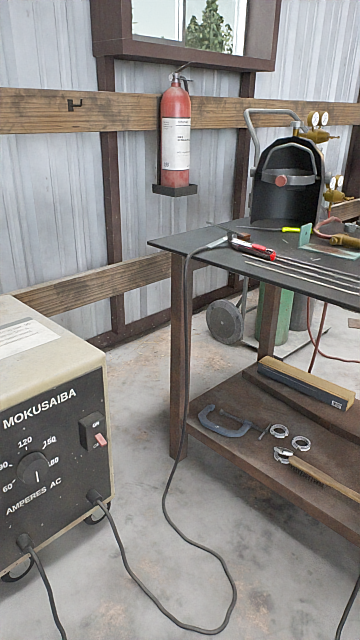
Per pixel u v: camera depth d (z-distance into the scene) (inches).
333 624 43.84
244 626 43.51
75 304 74.40
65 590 46.39
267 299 68.62
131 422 71.17
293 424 59.18
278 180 51.02
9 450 37.80
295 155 57.87
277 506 56.70
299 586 47.26
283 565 49.40
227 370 85.79
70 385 40.33
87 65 70.46
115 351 91.58
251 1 88.44
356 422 59.81
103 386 43.43
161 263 85.96
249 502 57.19
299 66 109.37
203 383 81.60
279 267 42.93
